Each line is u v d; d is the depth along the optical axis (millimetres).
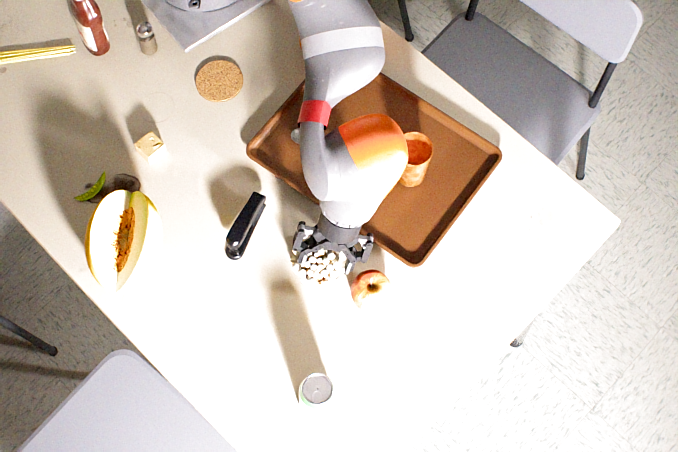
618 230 2906
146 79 2225
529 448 2655
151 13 2295
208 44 2262
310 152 1720
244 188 2122
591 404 2702
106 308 2015
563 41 3161
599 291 2831
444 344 1993
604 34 2356
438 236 2074
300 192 2099
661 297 2825
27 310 2793
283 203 2109
